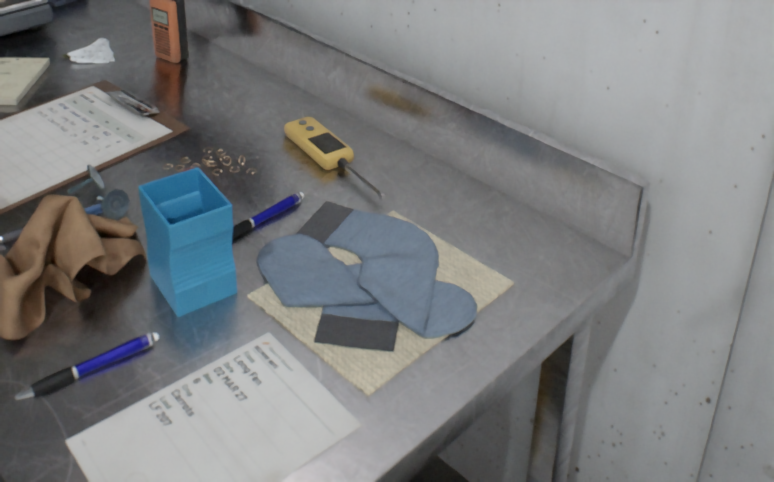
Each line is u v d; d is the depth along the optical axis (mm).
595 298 887
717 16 849
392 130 1181
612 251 944
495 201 1036
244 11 1380
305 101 1280
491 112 1049
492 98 1111
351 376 764
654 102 931
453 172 1097
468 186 1067
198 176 892
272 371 772
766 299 890
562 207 987
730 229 901
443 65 1162
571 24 986
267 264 914
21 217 992
